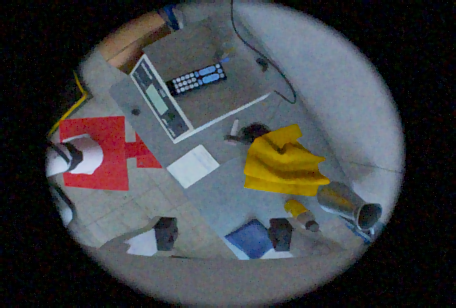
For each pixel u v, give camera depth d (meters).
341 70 0.285
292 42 0.348
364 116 0.308
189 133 0.436
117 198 1.412
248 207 0.533
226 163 0.515
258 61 0.454
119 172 0.592
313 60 0.334
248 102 0.397
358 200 0.404
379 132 0.293
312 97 0.435
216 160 0.513
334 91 0.344
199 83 0.371
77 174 0.593
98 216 1.437
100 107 1.309
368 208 0.403
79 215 1.438
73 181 0.596
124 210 1.427
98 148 0.568
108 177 0.594
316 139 0.507
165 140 0.505
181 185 0.523
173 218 0.096
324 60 0.306
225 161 0.511
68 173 0.592
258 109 0.494
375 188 0.406
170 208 1.424
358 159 0.414
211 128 0.501
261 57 0.474
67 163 0.430
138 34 0.421
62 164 0.413
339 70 0.290
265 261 0.050
